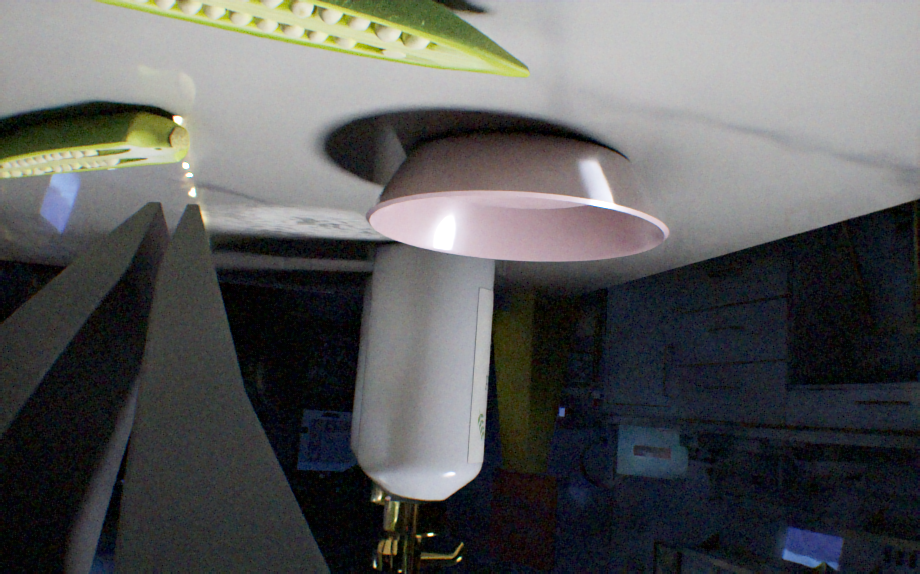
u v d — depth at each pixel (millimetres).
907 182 256
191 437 71
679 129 226
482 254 314
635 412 3198
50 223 428
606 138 237
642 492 4155
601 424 4693
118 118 239
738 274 2611
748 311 2537
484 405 416
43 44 193
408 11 150
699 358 2785
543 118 224
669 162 255
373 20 147
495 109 220
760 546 3138
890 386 1951
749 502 3222
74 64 206
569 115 221
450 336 400
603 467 4610
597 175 230
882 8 150
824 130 218
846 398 2074
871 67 176
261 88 216
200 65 203
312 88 214
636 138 235
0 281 5606
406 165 248
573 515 4949
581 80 197
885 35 160
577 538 4857
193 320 85
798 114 208
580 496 4877
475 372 407
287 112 234
